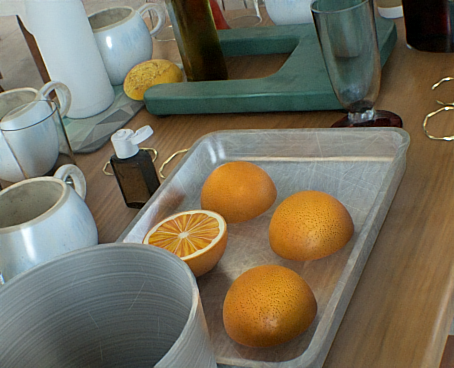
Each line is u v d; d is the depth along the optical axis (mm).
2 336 518
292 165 806
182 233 687
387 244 670
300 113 903
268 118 912
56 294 538
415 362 555
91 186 882
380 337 583
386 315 600
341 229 673
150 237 694
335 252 672
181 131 939
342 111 878
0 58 3942
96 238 726
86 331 555
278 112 919
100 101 1022
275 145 812
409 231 677
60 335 548
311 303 609
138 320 552
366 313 607
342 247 675
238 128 910
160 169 870
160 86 982
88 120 1023
